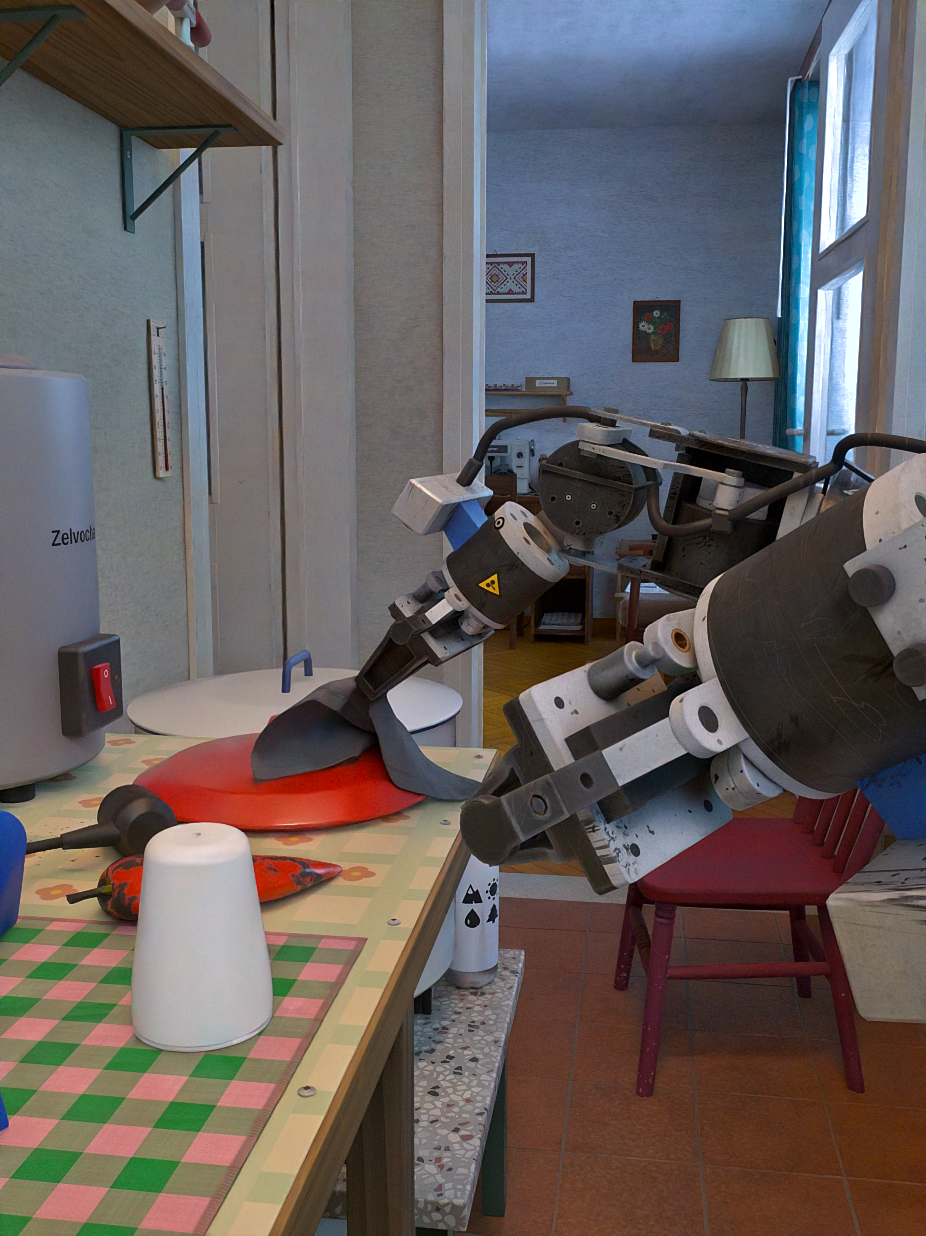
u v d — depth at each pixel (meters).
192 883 0.455
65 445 0.769
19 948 0.553
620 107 5.766
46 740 0.771
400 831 0.722
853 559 0.217
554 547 0.730
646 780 0.253
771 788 0.254
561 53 4.957
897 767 0.246
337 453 2.549
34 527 0.749
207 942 0.457
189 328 1.639
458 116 2.479
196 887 0.456
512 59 5.038
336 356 2.517
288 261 2.501
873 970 0.222
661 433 0.663
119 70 1.208
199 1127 0.410
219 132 1.427
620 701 0.271
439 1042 1.352
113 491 1.444
